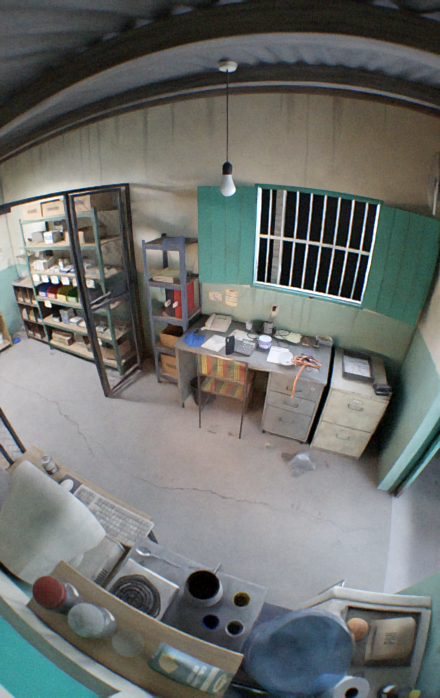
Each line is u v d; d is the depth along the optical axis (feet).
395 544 4.849
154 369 10.828
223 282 7.968
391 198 5.187
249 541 5.453
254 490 6.593
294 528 5.646
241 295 8.312
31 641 0.953
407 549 4.653
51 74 1.076
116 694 0.721
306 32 0.623
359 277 12.119
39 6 0.299
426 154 4.183
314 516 5.856
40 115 2.904
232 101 5.368
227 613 2.427
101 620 1.232
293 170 5.865
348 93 3.732
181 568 2.938
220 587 2.530
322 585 4.390
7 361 11.224
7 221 11.063
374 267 6.133
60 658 0.909
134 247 8.960
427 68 1.070
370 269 6.227
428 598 1.985
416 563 4.279
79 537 2.390
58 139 7.680
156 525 5.781
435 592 2.021
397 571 4.260
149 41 0.842
